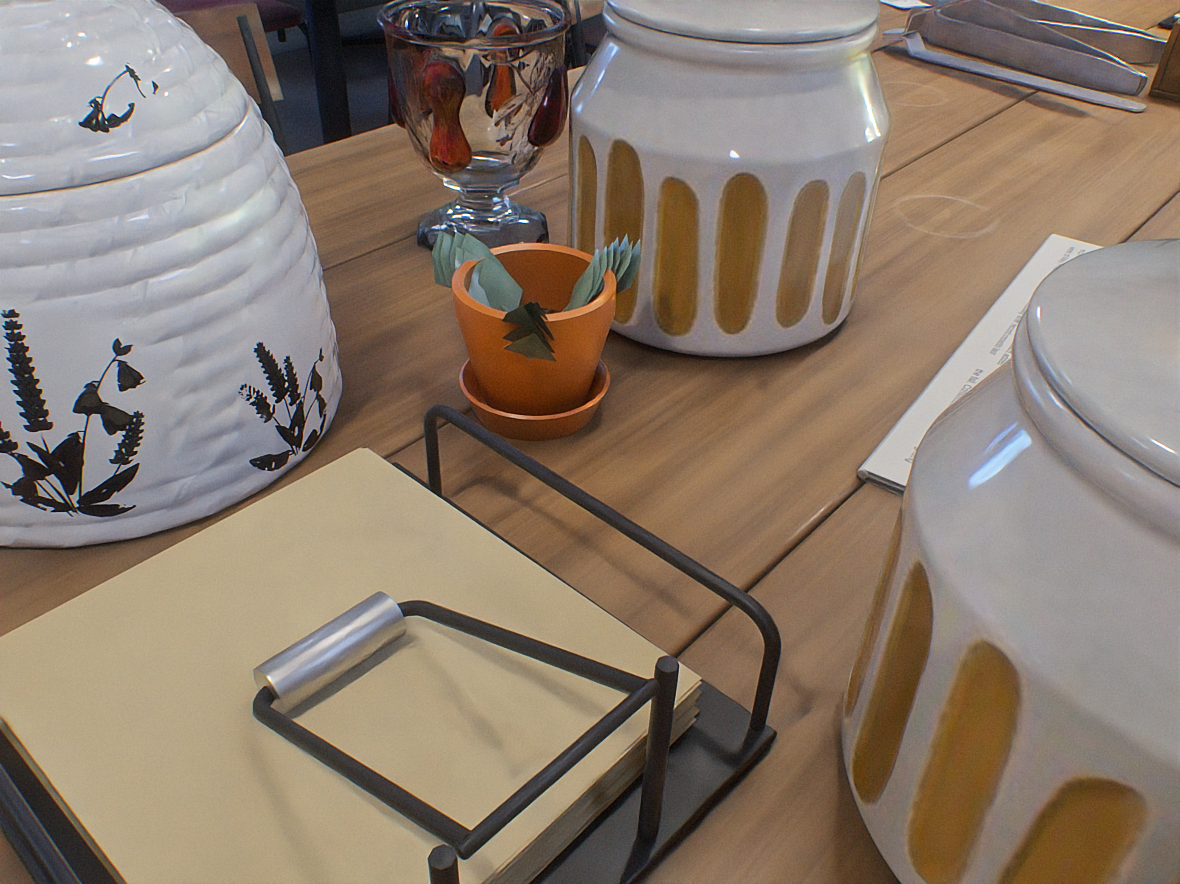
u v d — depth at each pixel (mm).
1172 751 192
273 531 351
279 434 404
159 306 345
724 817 296
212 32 1087
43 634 310
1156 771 195
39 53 319
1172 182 709
